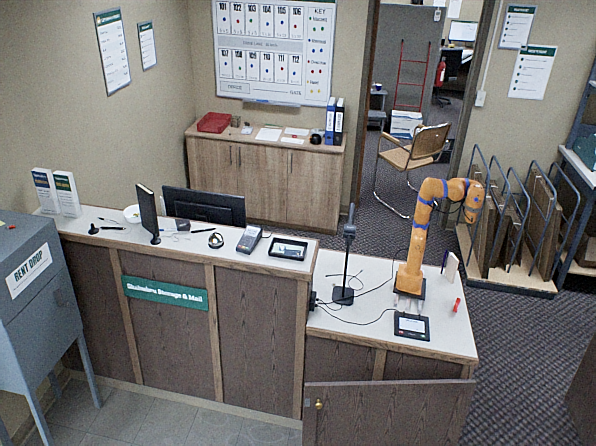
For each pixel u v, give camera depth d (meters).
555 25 3.407
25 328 1.928
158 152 3.678
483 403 2.737
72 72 2.515
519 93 3.676
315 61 3.900
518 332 3.250
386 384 1.952
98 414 2.588
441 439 2.174
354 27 3.717
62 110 2.467
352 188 4.393
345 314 2.197
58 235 2.084
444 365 2.075
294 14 3.757
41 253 1.982
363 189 5.026
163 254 2.087
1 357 1.913
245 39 3.940
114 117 2.982
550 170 3.845
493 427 2.604
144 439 2.470
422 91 6.279
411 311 2.231
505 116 3.789
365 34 3.724
